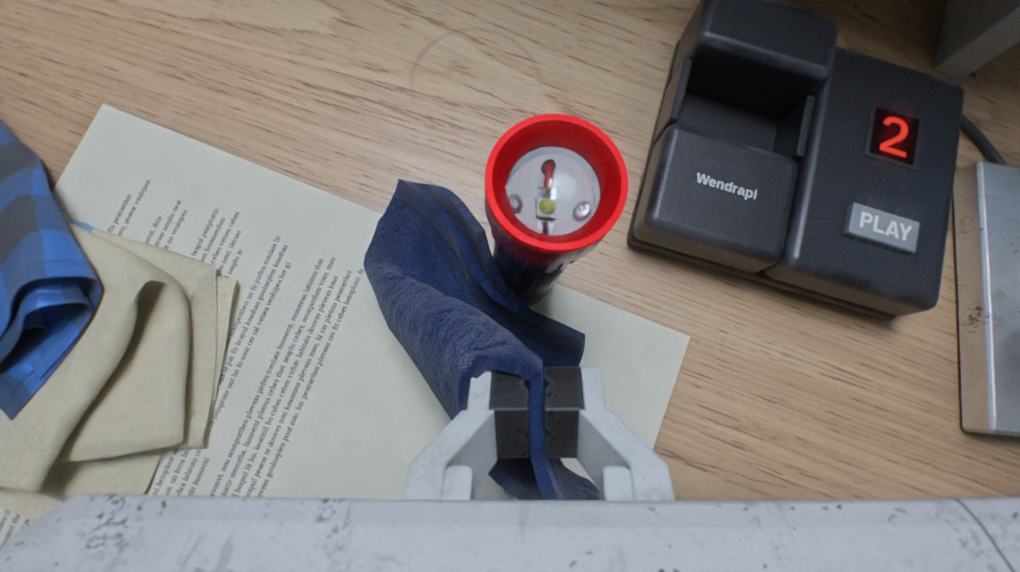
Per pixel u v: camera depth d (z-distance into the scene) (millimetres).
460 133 283
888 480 261
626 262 275
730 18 245
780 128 276
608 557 99
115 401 235
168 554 102
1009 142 296
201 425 246
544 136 157
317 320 262
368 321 263
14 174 252
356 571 99
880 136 252
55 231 229
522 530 104
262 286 264
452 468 125
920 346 274
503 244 163
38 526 108
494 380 148
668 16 300
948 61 293
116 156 272
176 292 240
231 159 274
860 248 243
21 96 276
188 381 249
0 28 282
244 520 107
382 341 262
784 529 102
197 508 110
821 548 99
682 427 261
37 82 278
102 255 238
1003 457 265
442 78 288
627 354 266
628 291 272
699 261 268
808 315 274
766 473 259
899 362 272
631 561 98
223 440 250
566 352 242
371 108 283
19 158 262
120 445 231
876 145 251
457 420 137
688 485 257
